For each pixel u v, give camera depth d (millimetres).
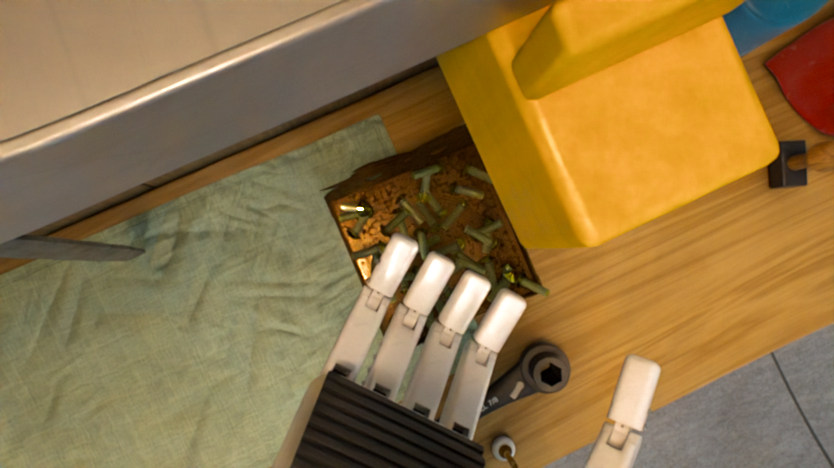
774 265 552
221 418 509
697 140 87
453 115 529
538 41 71
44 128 55
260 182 514
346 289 519
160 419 505
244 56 57
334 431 177
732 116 88
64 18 67
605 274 539
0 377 495
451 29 75
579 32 64
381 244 465
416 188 492
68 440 499
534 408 532
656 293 543
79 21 67
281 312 514
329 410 185
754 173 552
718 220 548
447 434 207
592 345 537
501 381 498
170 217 507
